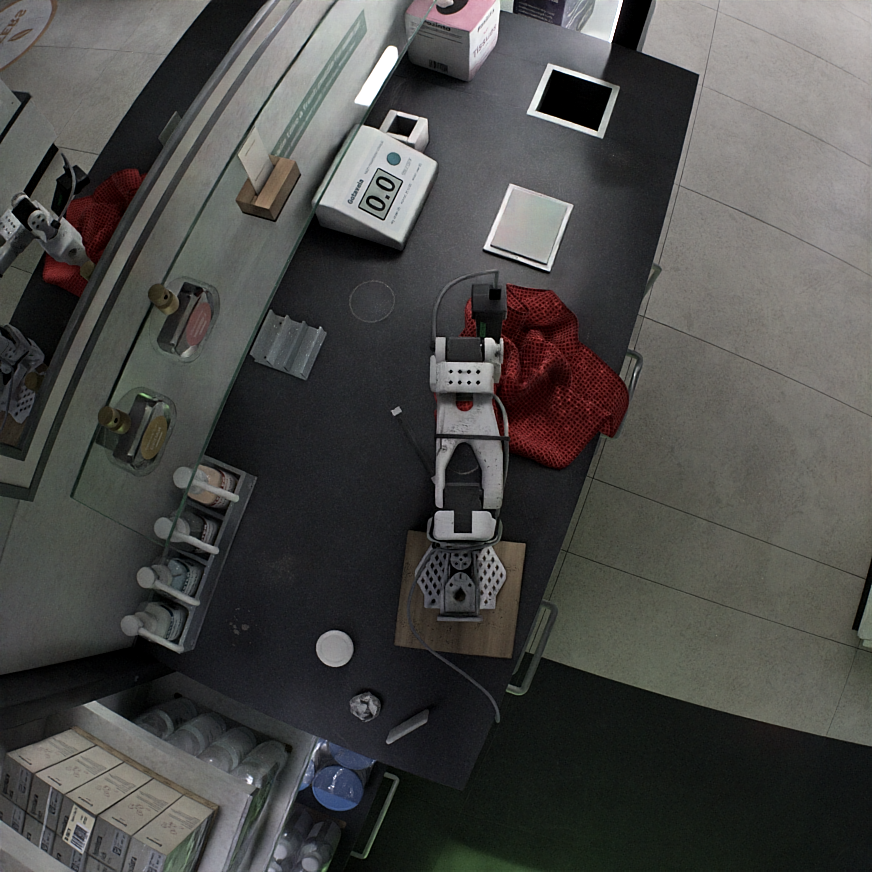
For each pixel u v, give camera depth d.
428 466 0.852
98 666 0.688
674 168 0.940
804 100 2.023
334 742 0.791
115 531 0.691
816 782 1.570
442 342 0.613
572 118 1.228
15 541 0.503
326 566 0.836
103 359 0.566
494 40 0.973
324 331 0.897
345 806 1.098
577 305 0.897
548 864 1.559
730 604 1.693
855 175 1.957
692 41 2.075
